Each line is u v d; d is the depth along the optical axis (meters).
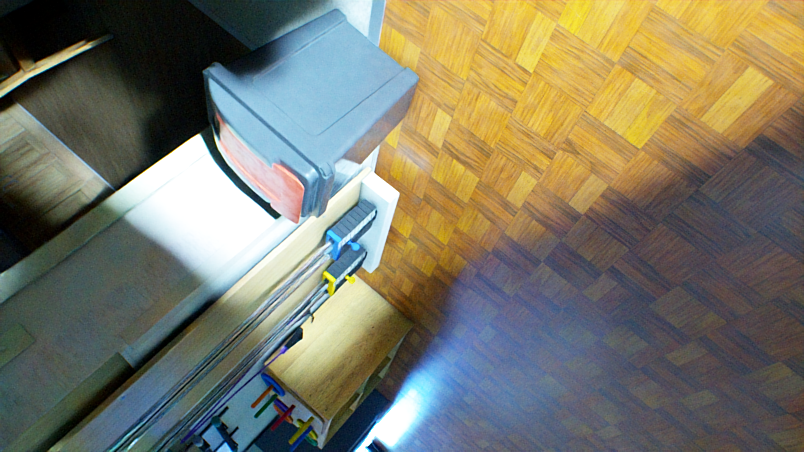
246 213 1.748
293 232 1.949
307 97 1.541
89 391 1.530
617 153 1.387
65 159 5.508
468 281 2.266
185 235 1.685
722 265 1.407
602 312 1.842
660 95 1.214
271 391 3.024
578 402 2.344
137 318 1.552
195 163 1.798
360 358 2.787
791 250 1.258
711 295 1.495
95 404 1.610
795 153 1.113
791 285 1.318
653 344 1.783
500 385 2.729
